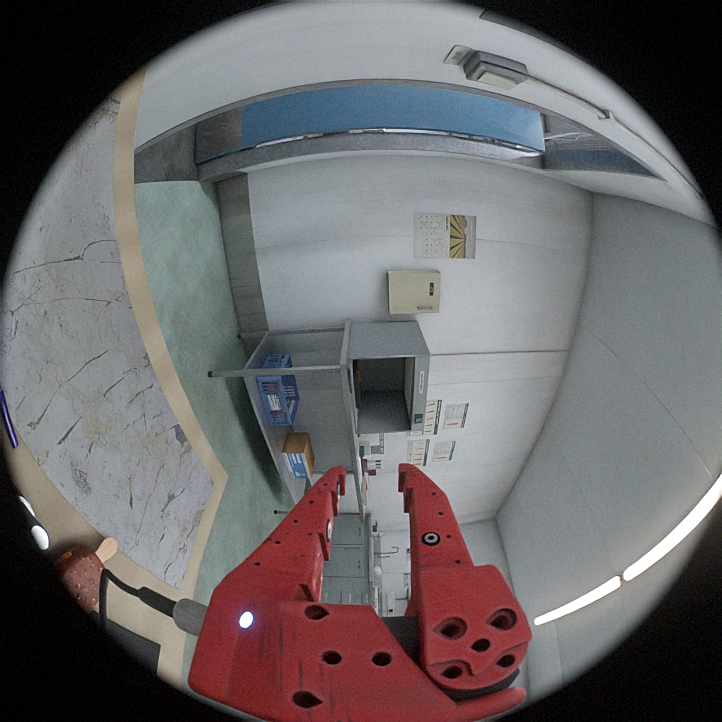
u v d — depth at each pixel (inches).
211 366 63.72
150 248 37.89
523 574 99.37
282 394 70.24
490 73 9.90
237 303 76.54
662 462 37.98
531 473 111.78
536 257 69.37
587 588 51.65
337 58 11.16
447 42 8.09
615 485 55.80
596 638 31.58
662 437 39.64
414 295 73.09
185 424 13.16
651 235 37.55
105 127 3.79
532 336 83.06
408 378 75.94
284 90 15.67
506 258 70.21
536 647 61.16
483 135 43.59
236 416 76.01
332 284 74.84
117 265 7.74
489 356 86.96
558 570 73.07
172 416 12.00
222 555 53.53
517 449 112.08
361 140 47.00
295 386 82.91
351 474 116.72
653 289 41.91
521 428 105.04
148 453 9.68
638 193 31.33
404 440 105.79
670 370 38.34
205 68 7.79
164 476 10.52
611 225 52.55
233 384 75.65
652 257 39.58
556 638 52.35
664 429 39.28
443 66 11.98
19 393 2.94
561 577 69.36
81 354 6.15
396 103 40.93
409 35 7.79
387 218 65.60
